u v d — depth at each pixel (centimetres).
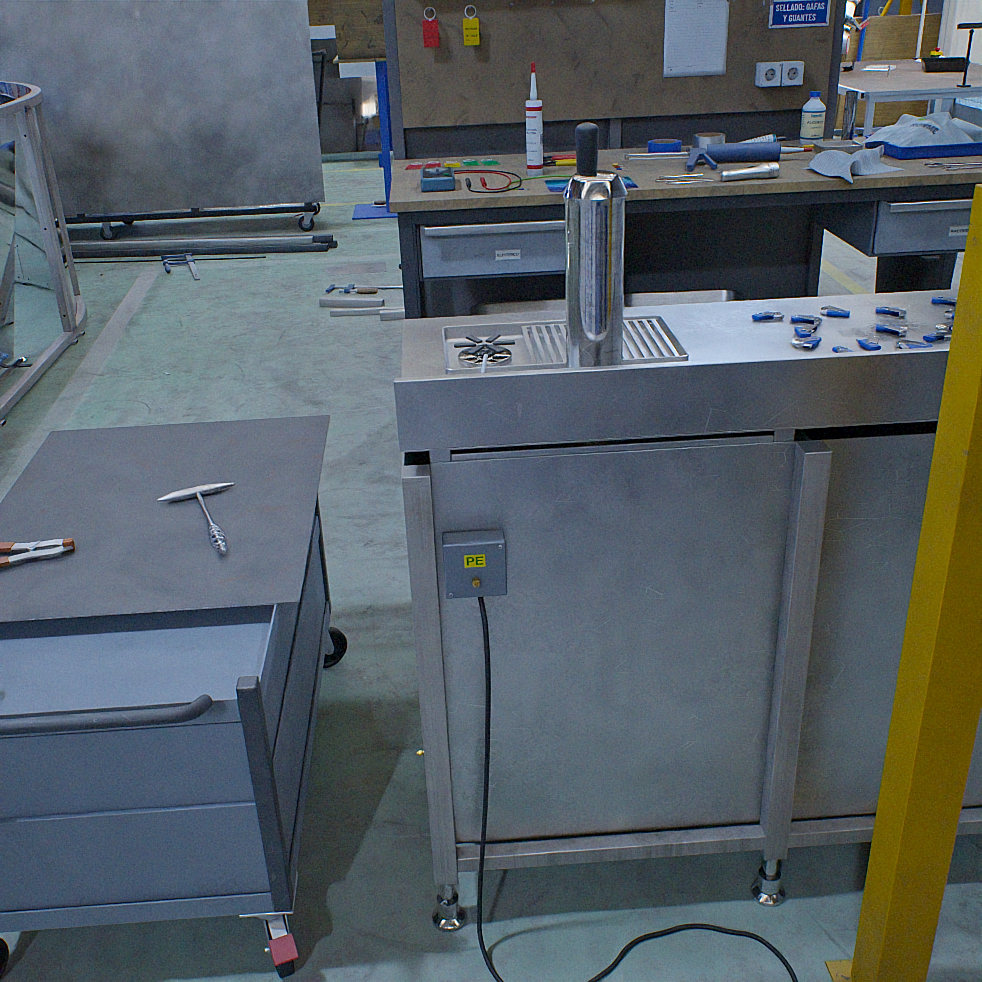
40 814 160.8
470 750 172.9
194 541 193.5
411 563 152.6
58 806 160.4
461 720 170.2
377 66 677.3
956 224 315.2
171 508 204.9
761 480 154.8
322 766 222.9
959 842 197.4
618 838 181.2
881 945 158.2
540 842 181.0
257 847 166.3
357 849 201.5
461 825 179.7
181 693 160.3
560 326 183.3
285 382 431.7
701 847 180.5
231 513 202.3
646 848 179.8
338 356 458.2
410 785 216.7
